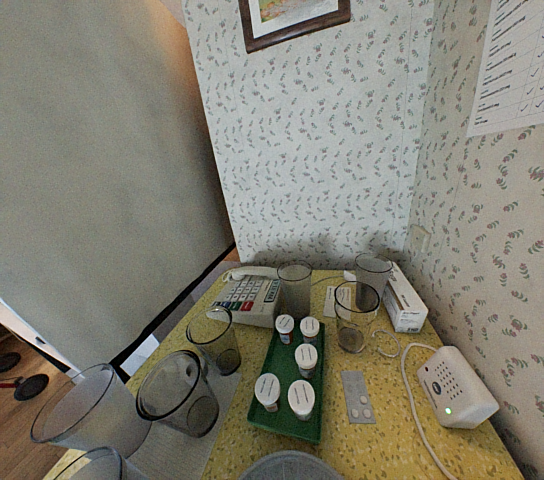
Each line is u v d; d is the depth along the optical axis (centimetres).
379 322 39.6
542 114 16.2
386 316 40.8
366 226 57.9
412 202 49.9
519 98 18.4
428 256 42.0
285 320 36.7
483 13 21.3
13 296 23.4
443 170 34.8
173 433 24.6
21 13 22.3
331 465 19.9
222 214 86.9
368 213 55.9
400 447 20.3
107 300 35.7
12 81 22.9
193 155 64.8
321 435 21.2
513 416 19.3
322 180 55.2
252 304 44.4
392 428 22.3
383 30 35.2
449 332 33.1
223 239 85.6
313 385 29.3
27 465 60.7
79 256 31.4
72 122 30.2
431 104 36.6
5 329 145.0
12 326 49.2
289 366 33.1
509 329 20.9
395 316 36.4
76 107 30.4
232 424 25.3
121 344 37.9
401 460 19.2
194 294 135.6
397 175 48.6
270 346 35.8
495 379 22.3
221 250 84.4
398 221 54.3
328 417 24.8
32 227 25.2
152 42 45.3
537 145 17.2
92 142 33.6
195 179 66.8
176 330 45.1
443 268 35.9
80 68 30.9
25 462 61.5
